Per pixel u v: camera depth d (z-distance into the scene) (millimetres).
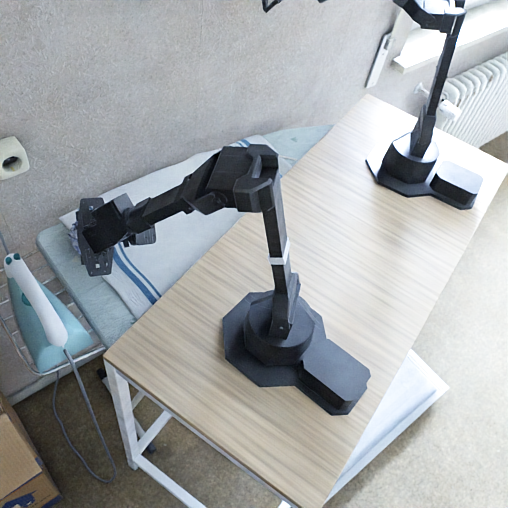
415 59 1794
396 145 1290
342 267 1138
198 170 729
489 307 2291
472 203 1307
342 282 1113
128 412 1177
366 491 1747
